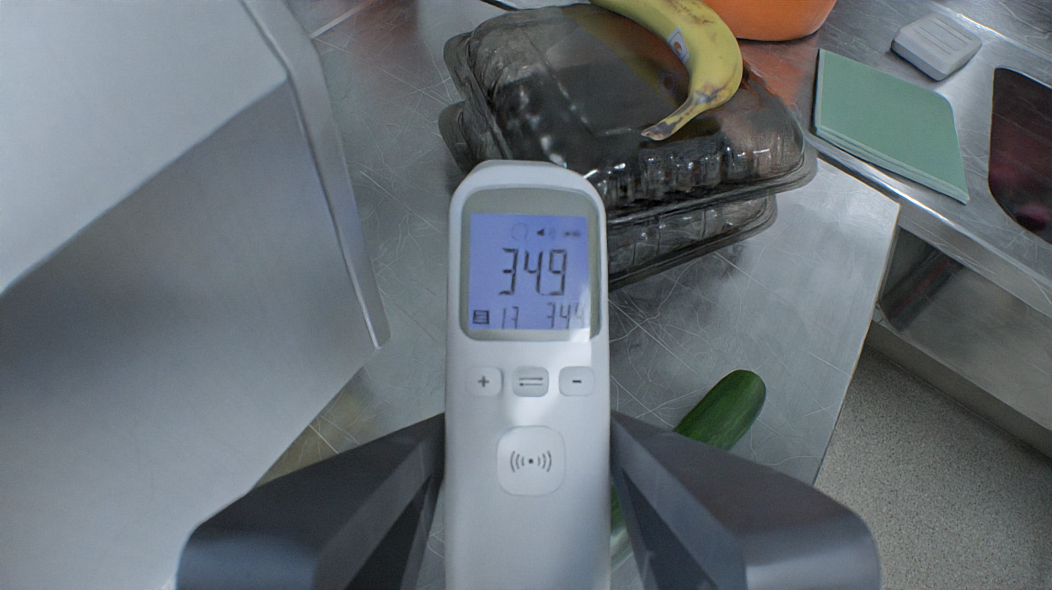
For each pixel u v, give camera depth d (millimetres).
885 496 1229
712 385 389
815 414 381
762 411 380
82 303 62
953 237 511
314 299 108
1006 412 1297
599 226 136
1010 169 825
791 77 624
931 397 1387
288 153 82
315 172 90
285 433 124
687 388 387
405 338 393
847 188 514
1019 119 767
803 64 644
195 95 65
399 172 479
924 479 1256
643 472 107
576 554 120
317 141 86
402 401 367
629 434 117
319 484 87
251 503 77
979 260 507
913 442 1311
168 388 83
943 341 696
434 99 536
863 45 693
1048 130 749
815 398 388
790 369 400
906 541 1168
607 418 128
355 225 108
